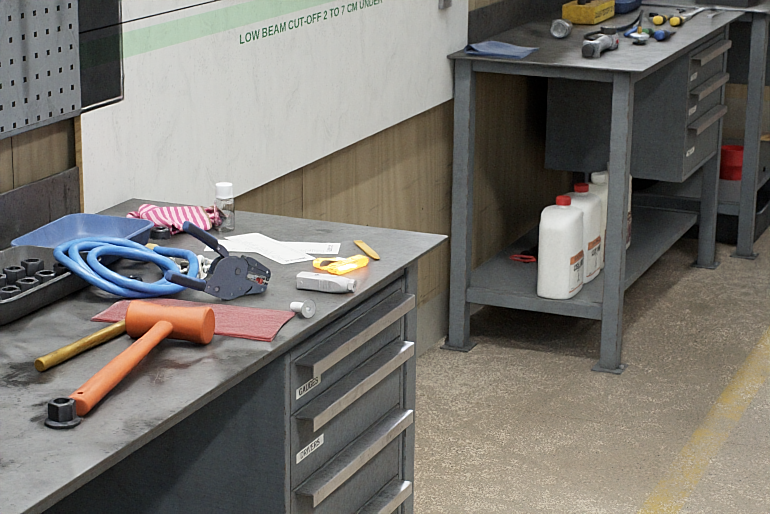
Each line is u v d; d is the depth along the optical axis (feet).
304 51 13.753
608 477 14.395
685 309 18.905
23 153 10.594
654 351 17.528
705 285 19.795
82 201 11.042
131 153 11.506
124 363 8.106
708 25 18.826
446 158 17.350
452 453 14.857
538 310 17.100
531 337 17.910
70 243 9.732
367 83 14.978
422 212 16.913
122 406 7.833
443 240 10.674
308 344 9.399
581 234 17.129
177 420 8.159
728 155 22.043
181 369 8.321
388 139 15.904
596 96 18.801
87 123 10.971
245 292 9.485
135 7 11.339
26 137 10.604
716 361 17.255
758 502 13.940
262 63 13.106
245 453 9.389
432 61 16.327
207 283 9.277
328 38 14.139
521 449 14.963
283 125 13.561
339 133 14.559
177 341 8.724
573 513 13.691
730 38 22.572
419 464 14.613
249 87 12.956
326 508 9.891
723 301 19.208
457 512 13.682
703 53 18.685
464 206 17.108
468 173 17.018
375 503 10.474
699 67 18.795
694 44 18.508
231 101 12.719
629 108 16.244
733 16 19.542
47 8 10.418
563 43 17.462
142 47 11.478
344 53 14.463
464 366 17.017
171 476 9.616
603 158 18.941
